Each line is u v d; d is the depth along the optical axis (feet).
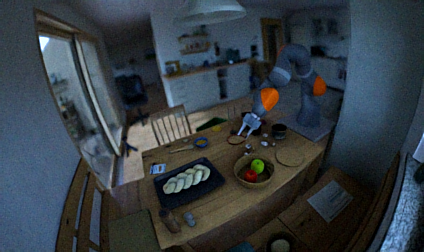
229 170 2.833
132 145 8.658
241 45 12.949
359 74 2.389
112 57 20.443
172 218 1.736
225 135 3.921
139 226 2.687
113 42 17.141
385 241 0.426
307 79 3.349
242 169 2.769
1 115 0.941
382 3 1.212
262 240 2.239
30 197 1.136
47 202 1.470
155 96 17.480
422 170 0.613
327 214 2.251
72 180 2.451
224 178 2.587
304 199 2.780
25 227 0.763
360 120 2.637
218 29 11.549
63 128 2.838
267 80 3.189
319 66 12.215
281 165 2.681
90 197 2.832
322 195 2.691
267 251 2.003
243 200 2.191
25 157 1.329
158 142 5.128
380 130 2.149
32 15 1.578
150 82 24.566
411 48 1.021
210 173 2.833
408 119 1.426
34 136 1.698
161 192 2.540
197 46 10.933
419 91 1.080
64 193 2.052
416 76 1.083
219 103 12.265
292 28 13.194
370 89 2.224
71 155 2.867
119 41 18.030
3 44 0.888
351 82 2.644
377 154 2.267
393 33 1.292
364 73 2.262
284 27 14.295
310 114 3.880
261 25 12.994
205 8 1.598
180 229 1.873
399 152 1.513
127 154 7.666
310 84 3.418
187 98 10.731
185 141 3.906
